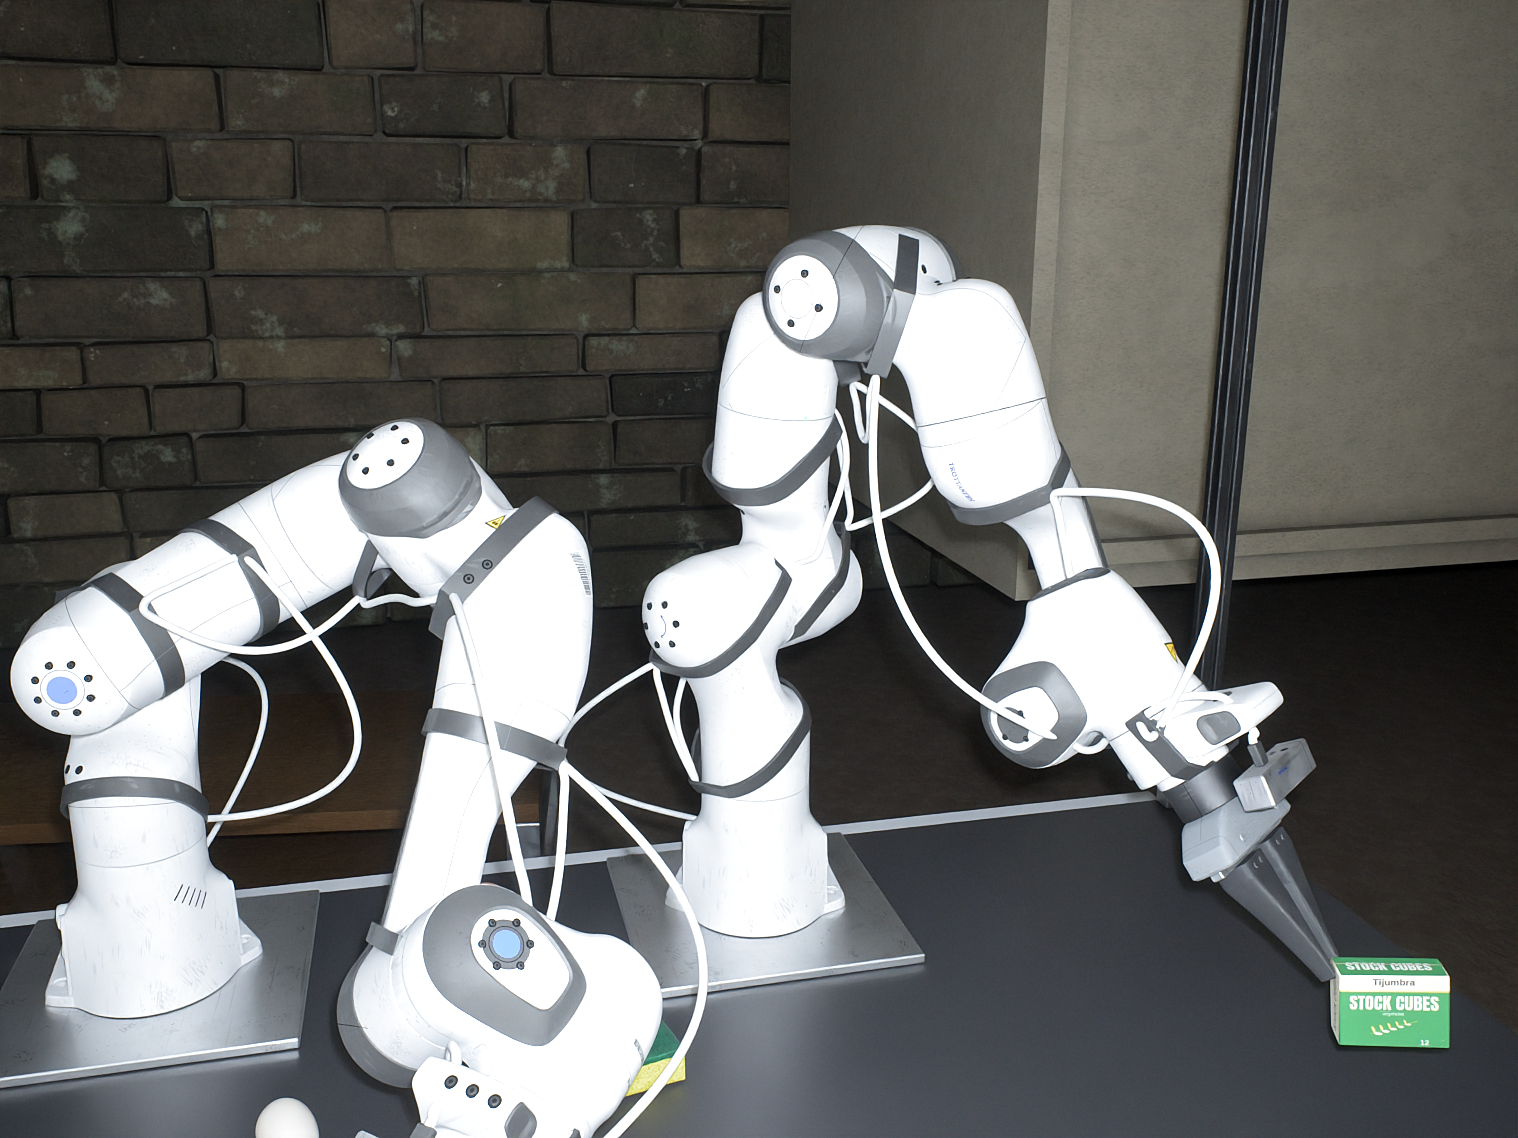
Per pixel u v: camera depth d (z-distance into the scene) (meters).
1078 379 2.325
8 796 2.352
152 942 1.197
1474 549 2.628
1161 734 1.029
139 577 1.114
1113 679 1.054
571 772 1.002
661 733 3.813
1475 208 2.438
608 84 3.448
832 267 1.066
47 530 3.379
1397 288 2.439
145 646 1.094
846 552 1.330
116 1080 1.127
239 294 3.351
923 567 4.009
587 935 0.903
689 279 3.623
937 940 1.349
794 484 1.221
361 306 3.430
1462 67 2.361
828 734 3.811
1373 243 2.403
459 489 1.037
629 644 4.593
